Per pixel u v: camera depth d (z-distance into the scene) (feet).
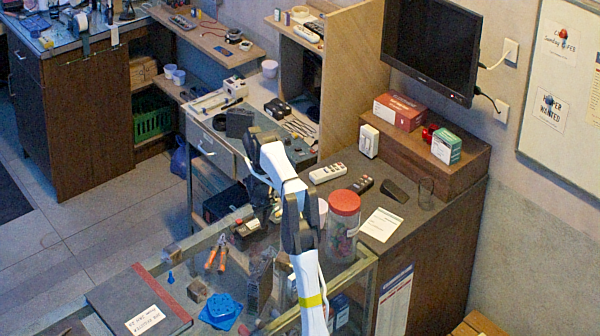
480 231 9.274
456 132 8.980
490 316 9.484
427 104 9.479
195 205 13.694
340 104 9.238
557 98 7.827
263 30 11.949
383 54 8.942
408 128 8.874
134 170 14.537
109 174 14.151
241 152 9.829
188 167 11.201
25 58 12.805
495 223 9.041
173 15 12.941
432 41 8.270
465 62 7.964
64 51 12.454
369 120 9.106
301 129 10.406
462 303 9.648
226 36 12.228
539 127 8.116
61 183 13.375
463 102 8.119
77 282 11.771
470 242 9.183
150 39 15.106
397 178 8.731
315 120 10.577
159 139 14.812
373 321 7.948
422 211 8.208
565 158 7.931
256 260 7.214
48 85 12.511
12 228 12.795
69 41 12.622
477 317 9.325
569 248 8.221
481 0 8.381
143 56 14.800
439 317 9.234
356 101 9.469
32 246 12.430
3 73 17.072
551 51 7.743
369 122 9.065
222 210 11.267
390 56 8.864
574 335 8.442
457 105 9.075
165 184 14.199
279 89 10.896
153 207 13.569
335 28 8.683
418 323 8.823
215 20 12.982
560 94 7.786
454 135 8.404
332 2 10.452
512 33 8.150
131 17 13.438
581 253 8.100
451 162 8.341
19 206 13.333
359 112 9.597
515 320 9.148
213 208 11.296
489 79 8.575
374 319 7.949
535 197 8.447
